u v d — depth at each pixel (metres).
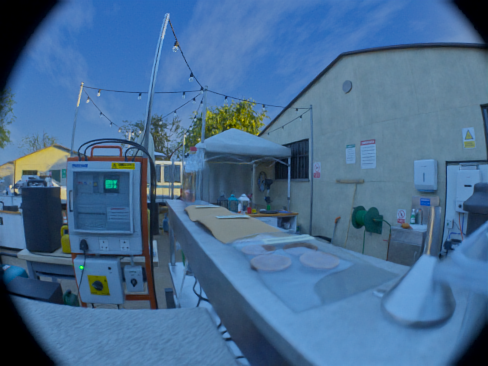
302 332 0.129
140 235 1.139
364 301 0.163
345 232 3.683
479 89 1.541
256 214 3.521
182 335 0.173
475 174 1.604
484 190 0.195
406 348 0.092
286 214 3.653
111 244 1.068
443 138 2.114
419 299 0.117
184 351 0.150
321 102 4.237
